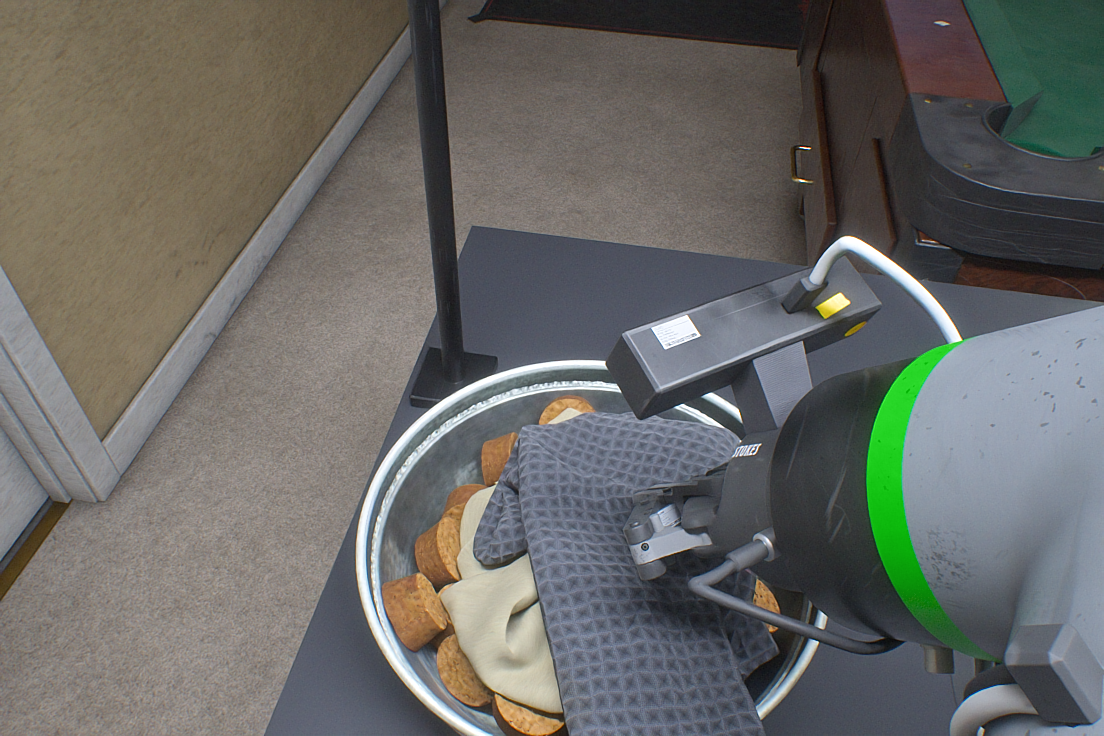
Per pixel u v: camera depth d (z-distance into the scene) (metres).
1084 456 0.188
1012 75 0.995
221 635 1.320
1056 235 0.834
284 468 1.558
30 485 1.435
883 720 0.497
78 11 1.275
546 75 2.725
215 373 1.728
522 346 0.718
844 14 1.511
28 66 1.193
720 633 0.443
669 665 0.422
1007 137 0.974
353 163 2.316
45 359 1.292
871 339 0.736
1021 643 0.159
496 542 0.491
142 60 1.442
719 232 2.127
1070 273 0.880
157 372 1.602
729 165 2.358
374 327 1.840
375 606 0.466
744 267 0.805
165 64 1.508
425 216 2.145
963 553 0.221
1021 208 0.820
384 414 1.660
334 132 2.267
